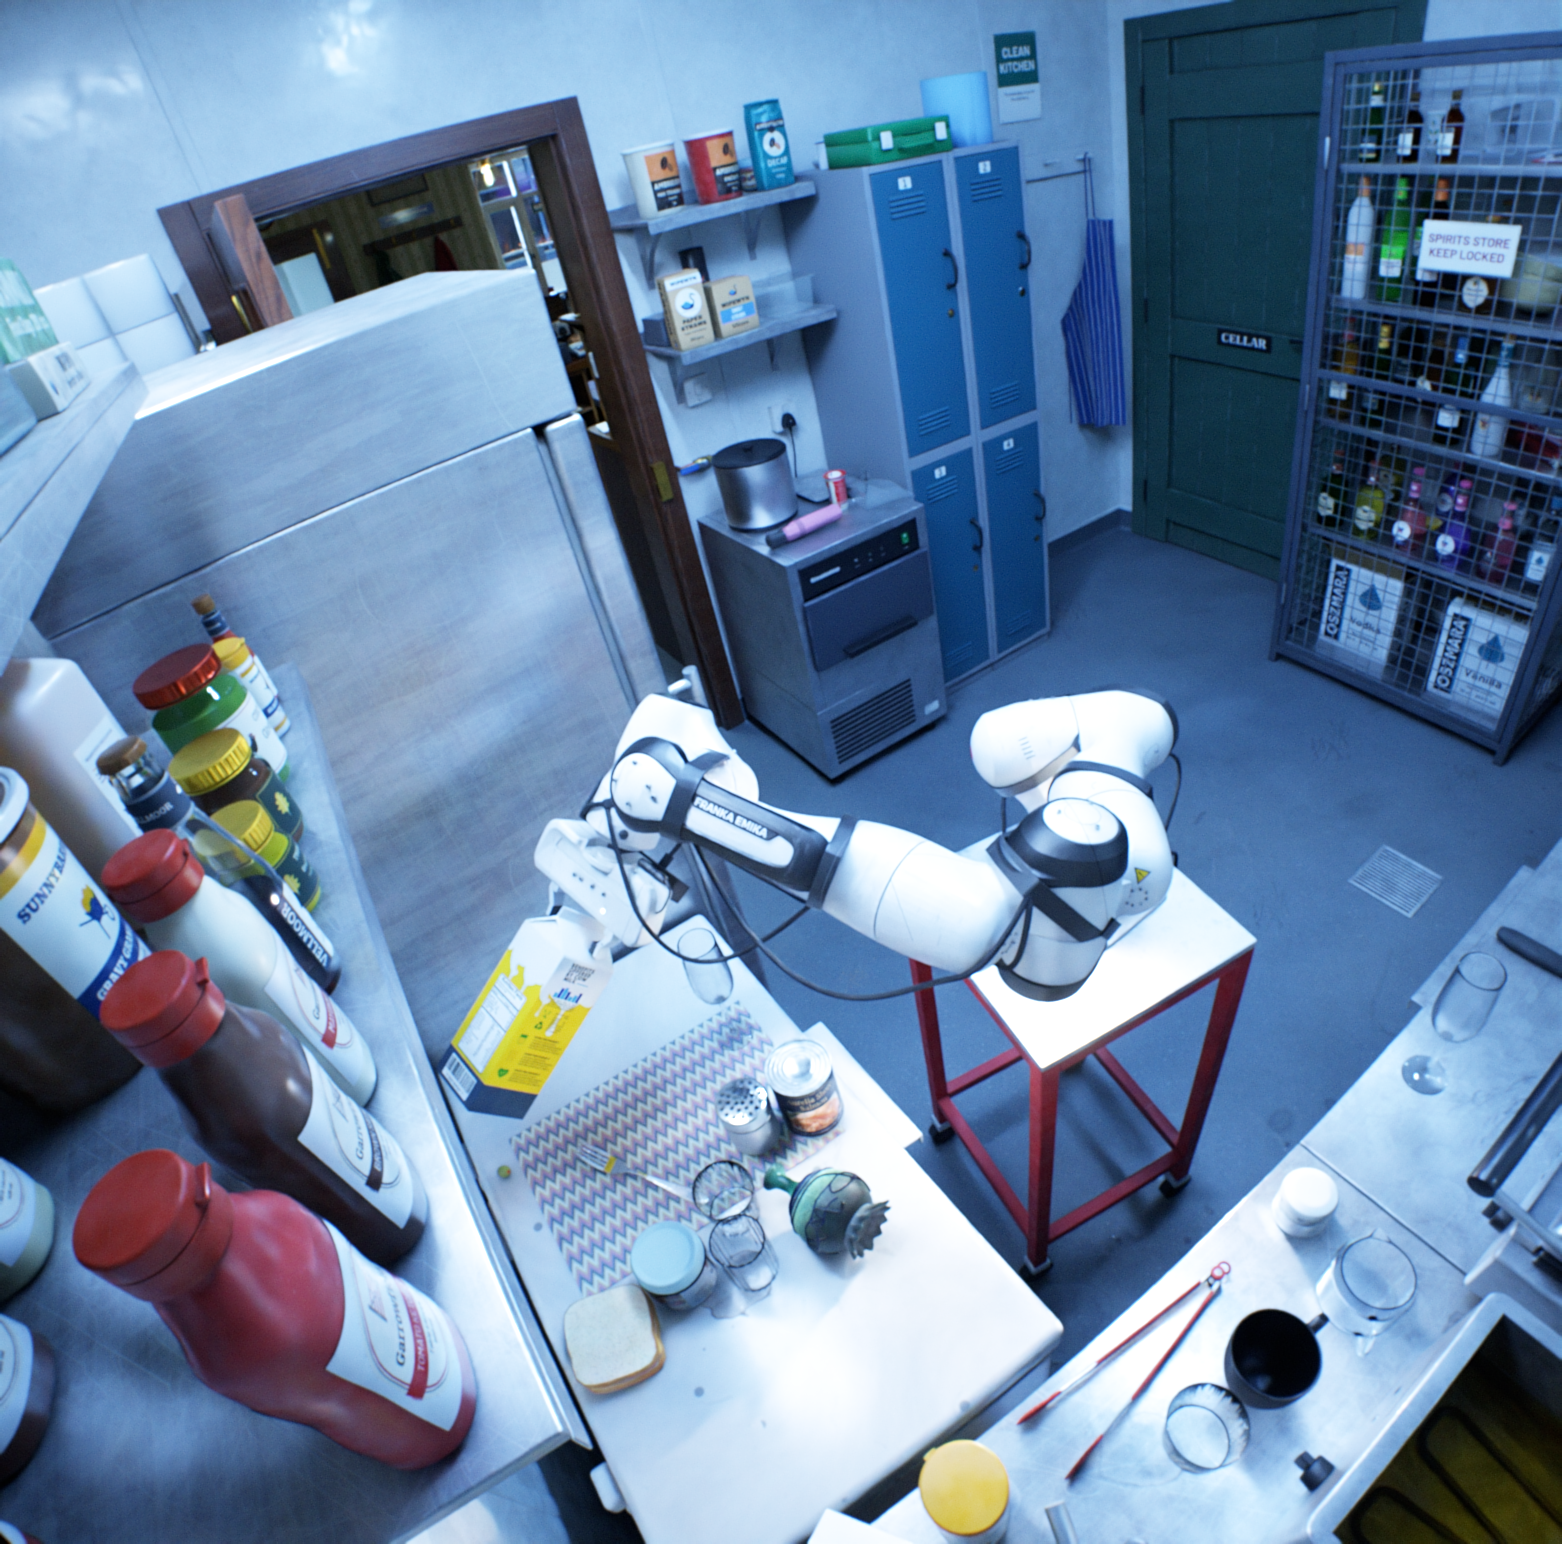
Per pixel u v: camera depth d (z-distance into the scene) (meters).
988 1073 1.864
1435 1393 0.581
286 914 0.493
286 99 1.761
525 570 1.080
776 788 3.057
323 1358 0.248
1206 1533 0.678
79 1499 0.307
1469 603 2.496
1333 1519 0.536
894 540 2.633
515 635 1.112
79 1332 0.368
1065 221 3.139
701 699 1.362
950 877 0.804
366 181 1.924
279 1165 0.319
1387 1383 0.737
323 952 0.523
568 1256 1.053
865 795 2.948
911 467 2.703
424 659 1.058
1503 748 2.452
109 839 0.557
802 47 2.332
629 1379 0.911
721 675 3.237
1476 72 2.027
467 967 1.301
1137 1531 0.691
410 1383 0.287
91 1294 0.383
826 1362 0.909
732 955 0.960
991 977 1.258
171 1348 0.357
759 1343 0.938
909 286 2.397
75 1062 0.463
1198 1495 0.703
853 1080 1.217
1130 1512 0.704
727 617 3.038
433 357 0.904
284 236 6.408
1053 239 3.149
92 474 0.402
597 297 2.417
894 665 2.870
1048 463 3.678
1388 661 2.853
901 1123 1.152
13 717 0.492
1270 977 2.118
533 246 7.651
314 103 1.795
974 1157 1.719
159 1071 0.299
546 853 1.084
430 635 1.048
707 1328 0.960
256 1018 0.337
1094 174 3.105
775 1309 0.967
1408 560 2.493
